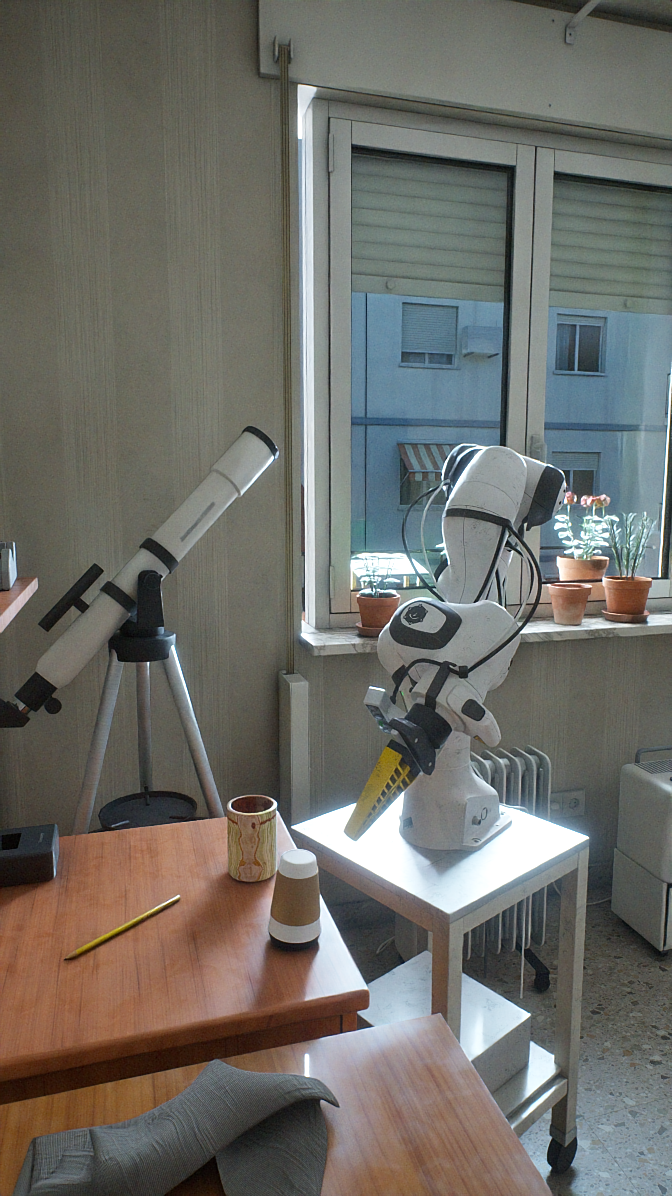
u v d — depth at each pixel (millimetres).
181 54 1803
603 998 1929
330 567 2111
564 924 1372
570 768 2390
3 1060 733
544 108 2048
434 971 1142
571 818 2417
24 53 1712
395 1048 774
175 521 1549
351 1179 627
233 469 1585
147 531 1929
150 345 1871
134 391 1875
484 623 1033
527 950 2028
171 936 935
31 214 1760
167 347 1883
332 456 2079
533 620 2283
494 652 1003
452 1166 639
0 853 1056
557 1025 1405
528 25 2004
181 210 1849
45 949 909
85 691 1940
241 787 2093
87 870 1099
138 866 1110
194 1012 799
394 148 2013
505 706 2294
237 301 1915
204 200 1861
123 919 973
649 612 2268
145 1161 593
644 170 2226
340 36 1875
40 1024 781
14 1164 641
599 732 2403
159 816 1610
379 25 1898
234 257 1899
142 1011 800
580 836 1357
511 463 1206
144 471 1908
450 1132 673
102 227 1805
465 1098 710
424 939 1656
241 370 1941
